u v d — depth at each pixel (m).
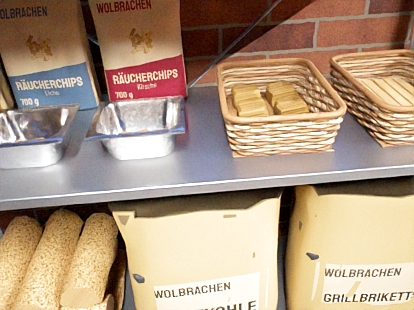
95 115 0.735
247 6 0.935
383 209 0.733
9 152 0.676
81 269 0.936
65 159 0.727
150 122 0.803
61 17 0.797
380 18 0.976
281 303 1.099
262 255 0.800
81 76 0.860
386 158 0.678
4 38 0.796
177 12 0.817
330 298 0.886
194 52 0.987
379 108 0.680
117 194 0.641
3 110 0.776
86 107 0.901
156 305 0.837
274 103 0.798
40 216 1.243
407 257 0.814
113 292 1.082
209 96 0.944
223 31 0.963
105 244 1.024
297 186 0.811
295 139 0.677
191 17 0.938
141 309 0.869
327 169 0.658
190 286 0.812
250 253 0.785
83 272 0.927
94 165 0.705
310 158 0.690
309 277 0.869
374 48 1.019
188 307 0.846
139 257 0.771
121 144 0.685
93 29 0.936
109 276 1.115
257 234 0.764
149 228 0.712
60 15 0.796
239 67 0.889
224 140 0.759
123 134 0.666
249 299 0.862
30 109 0.775
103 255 0.993
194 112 0.872
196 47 0.980
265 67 0.894
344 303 0.894
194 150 0.732
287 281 1.000
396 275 0.842
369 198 0.720
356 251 0.805
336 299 0.886
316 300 0.897
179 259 0.765
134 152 0.701
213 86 0.997
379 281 0.851
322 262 0.832
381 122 0.690
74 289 0.887
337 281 0.854
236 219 0.721
